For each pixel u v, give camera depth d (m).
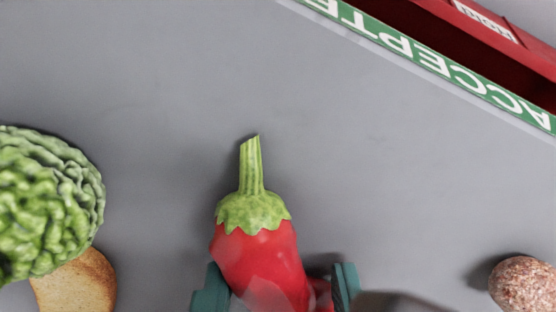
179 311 0.312
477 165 0.220
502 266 0.247
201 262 0.278
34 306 0.320
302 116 0.209
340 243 0.260
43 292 0.284
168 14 0.183
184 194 0.244
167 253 0.275
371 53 0.188
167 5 0.181
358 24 0.192
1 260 0.193
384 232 0.252
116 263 0.284
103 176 0.240
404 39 0.206
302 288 0.232
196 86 0.203
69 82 0.206
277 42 0.187
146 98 0.208
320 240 0.259
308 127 0.212
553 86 0.725
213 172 0.233
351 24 0.188
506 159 0.216
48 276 0.273
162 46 0.192
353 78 0.195
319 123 0.211
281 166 0.228
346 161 0.223
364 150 0.218
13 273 0.198
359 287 0.232
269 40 0.187
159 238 0.267
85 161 0.217
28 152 0.196
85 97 0.210
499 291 0.242
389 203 0.238
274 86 0.200
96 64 0.199
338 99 0.202
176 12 0.182
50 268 0.204
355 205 0.241
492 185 0.227
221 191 0.241
